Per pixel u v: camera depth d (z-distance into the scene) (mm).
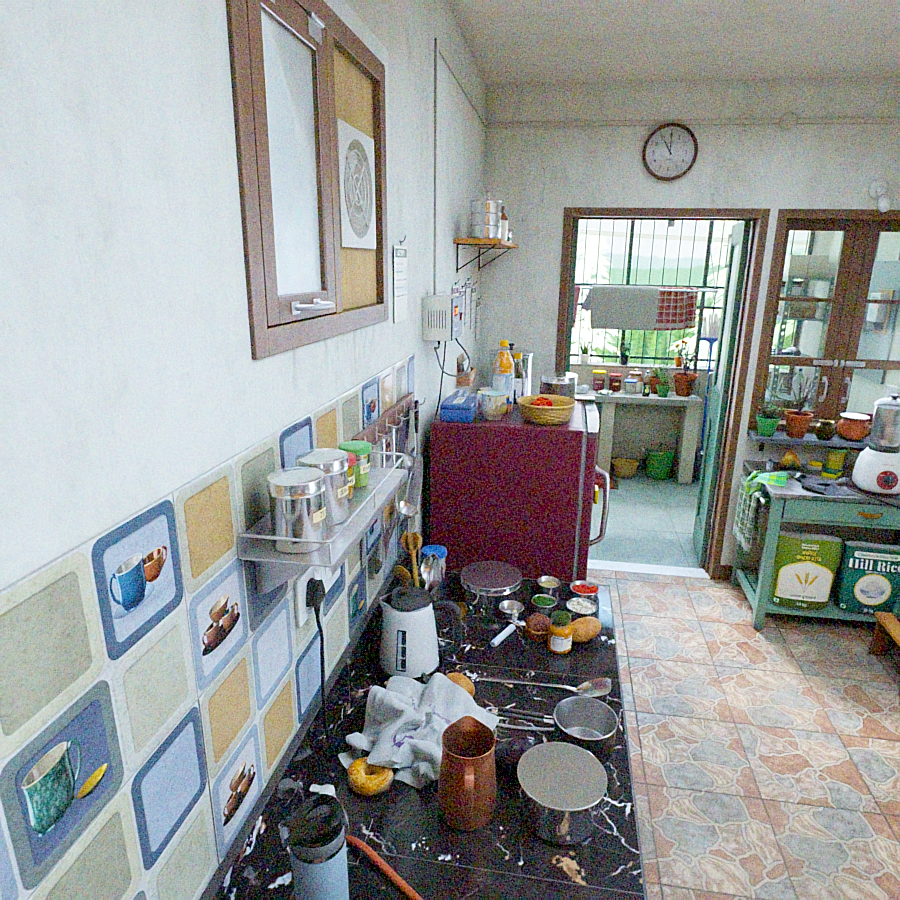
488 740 1246
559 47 2695
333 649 1445
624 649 3126
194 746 886
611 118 3248
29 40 555
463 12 2331
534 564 2262
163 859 824
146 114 715
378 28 1507
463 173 2782
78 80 613
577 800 1163
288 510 965
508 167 3392
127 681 734
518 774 1221
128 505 727
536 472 2167
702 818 2170
